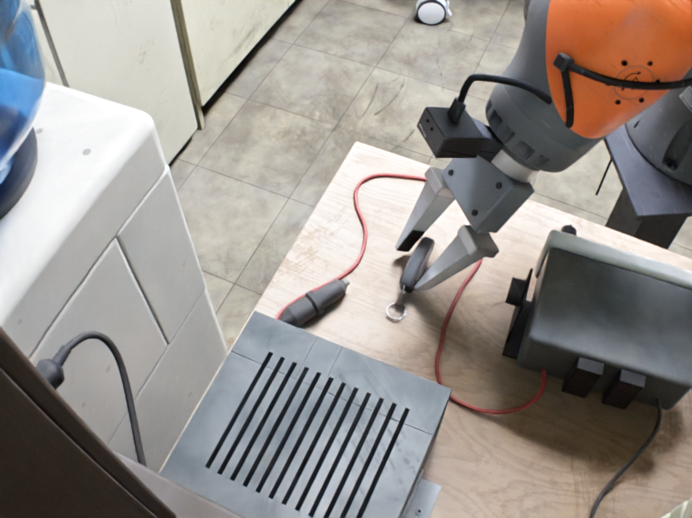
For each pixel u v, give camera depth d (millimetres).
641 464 602
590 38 486
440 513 580
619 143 1059
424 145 2000
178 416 1026
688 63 492
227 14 1869
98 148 661
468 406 633
